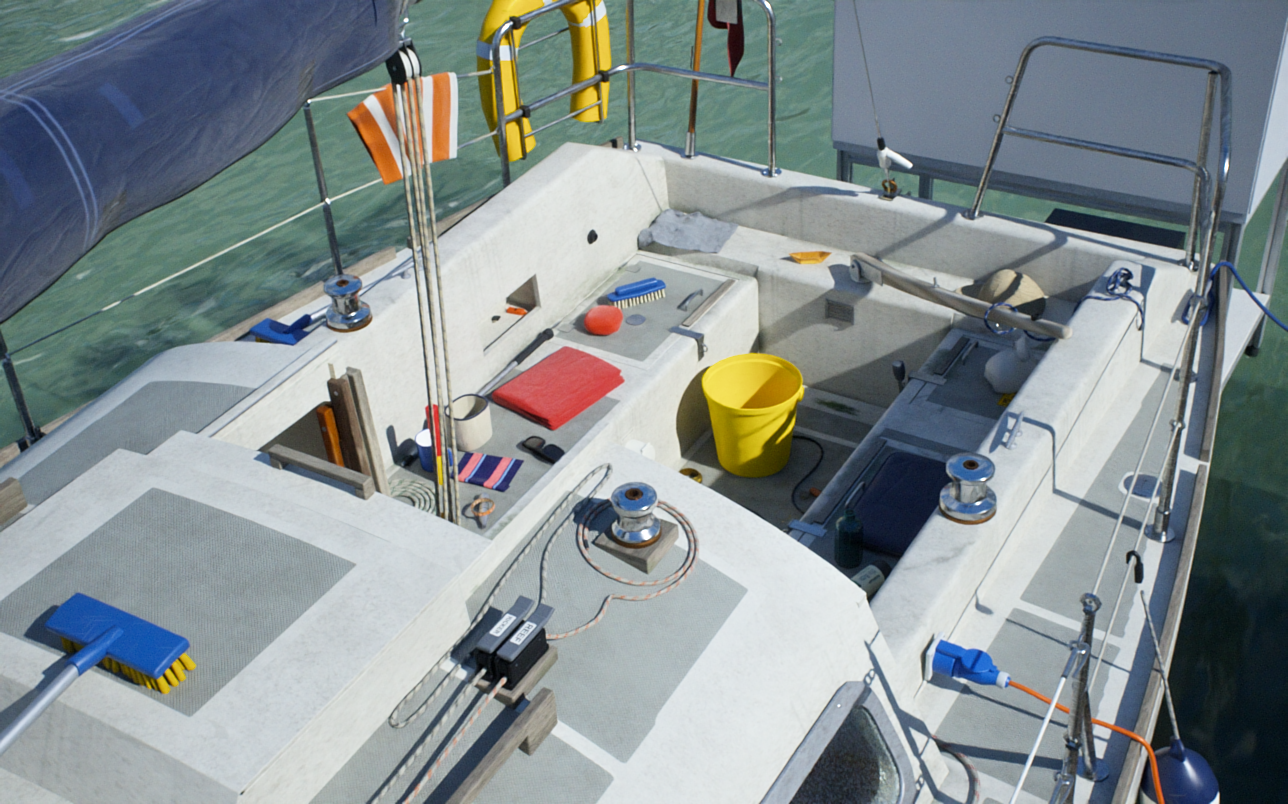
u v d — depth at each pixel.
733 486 4.836
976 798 2.988
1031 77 4.787
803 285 5.028
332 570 2.660
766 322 5.186
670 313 4.971
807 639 2.819
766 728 2.686
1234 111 4.544
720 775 2.605
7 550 2.773
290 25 2.597
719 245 5.203
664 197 5.387
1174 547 3.615
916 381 4.597
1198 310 3.315
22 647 2.553
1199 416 4.023
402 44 2.993
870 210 5.009
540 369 4.681
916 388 4.569
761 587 2.860
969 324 4.788
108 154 2.293
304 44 2.632
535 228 4.775
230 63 2.481
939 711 3.182
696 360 4.880
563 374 4.648
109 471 2.939
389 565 2.669
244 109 2.527
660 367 4.733
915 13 4.868
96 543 2.756
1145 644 3.359
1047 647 3.341
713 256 5.171
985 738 3.126
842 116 5.180
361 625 2.561
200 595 2.622
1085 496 3.754
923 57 4.929
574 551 2.855
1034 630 3.381
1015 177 4.988
